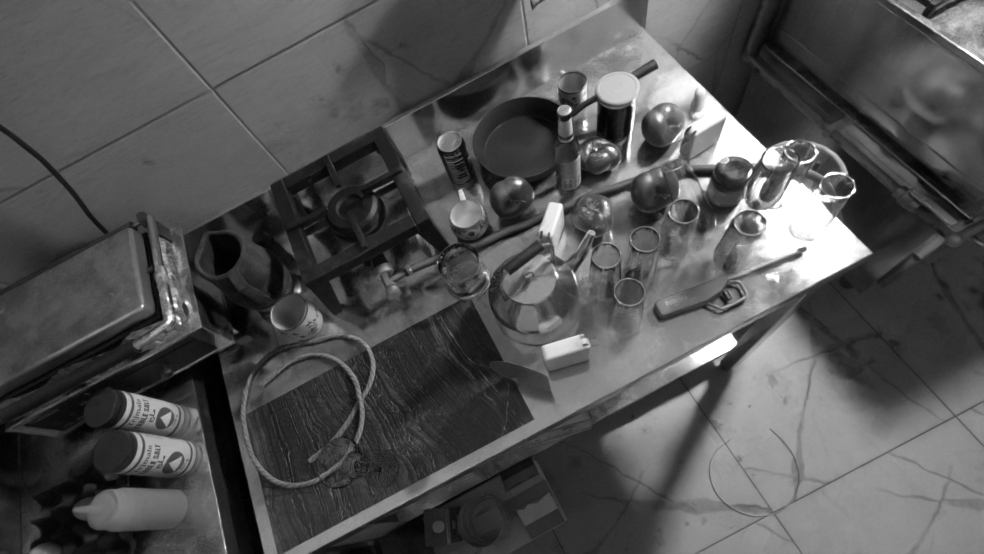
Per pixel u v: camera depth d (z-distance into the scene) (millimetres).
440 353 975
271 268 1032
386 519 1688
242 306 1048
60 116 814
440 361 969
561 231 1012
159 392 1087
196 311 961
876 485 1436
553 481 1623
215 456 1024
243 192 1097
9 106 772
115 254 933
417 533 1532
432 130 1156
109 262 929
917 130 1138
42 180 886
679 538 1488
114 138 881
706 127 958
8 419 868
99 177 927
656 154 1049
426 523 1300
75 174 903
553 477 1628
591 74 1170
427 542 1281
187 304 972
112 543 949
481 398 923
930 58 1037
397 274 1000
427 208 1120
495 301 901
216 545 928
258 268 998
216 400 1139
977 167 1057
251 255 979
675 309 891
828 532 1417
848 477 1458
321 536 889
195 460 1005
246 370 1056
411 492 886
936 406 1480
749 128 1649
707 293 890
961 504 1378
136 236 957
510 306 871
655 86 1118
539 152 1110
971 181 1085
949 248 1410
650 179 939
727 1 1265
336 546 1046
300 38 879
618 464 1602
